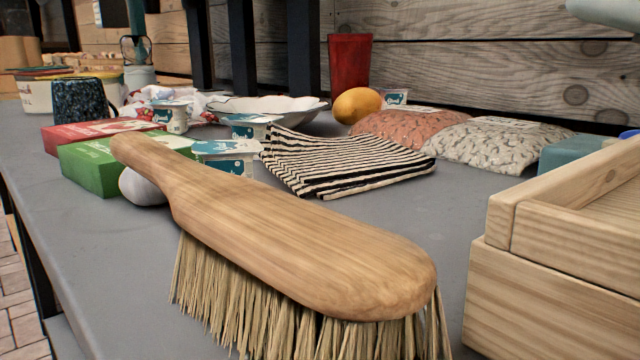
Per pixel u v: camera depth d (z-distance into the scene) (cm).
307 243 17.9
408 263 16.4
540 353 18.2
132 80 110.4
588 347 16.6
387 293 15.0
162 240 33.2
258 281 19.6
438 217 36.7
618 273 15.3
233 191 23.9
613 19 34.3
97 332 22.7
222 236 20.0
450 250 30.9
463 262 29.3
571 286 16.6
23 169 52.6
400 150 51.1
